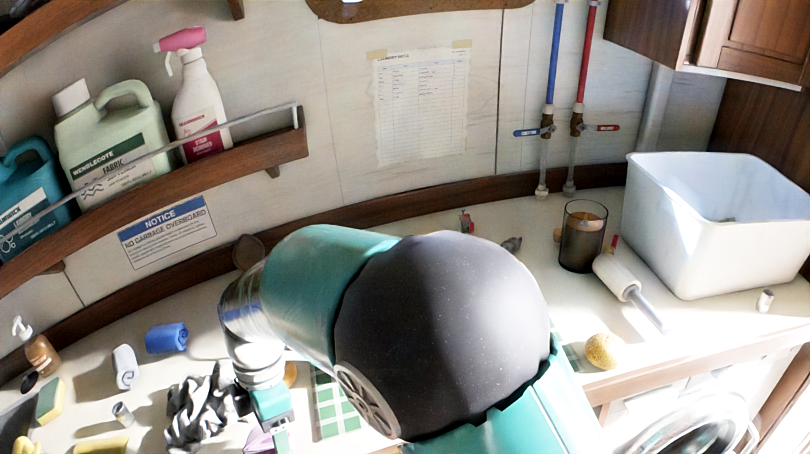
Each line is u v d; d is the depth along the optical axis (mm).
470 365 188
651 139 1059
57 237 471
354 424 702
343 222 940
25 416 666
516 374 204
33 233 444
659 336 872
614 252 960
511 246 942
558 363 224
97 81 396
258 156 612
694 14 593
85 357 725
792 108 871
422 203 996
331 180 855
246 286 313
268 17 506
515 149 991
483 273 187
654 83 928
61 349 728
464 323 182
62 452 604
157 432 656
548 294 903
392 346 180
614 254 999
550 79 836
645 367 793
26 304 596
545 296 899
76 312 704
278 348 514
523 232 1013
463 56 748
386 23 625
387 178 916
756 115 975
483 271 188
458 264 185
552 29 760
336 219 925
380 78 717
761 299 932
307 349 239
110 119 423
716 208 1099
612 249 941
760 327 926
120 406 631
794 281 1042
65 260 607
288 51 583
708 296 948
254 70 579
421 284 179
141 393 693
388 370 184
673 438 1113
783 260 938
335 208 914
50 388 636
